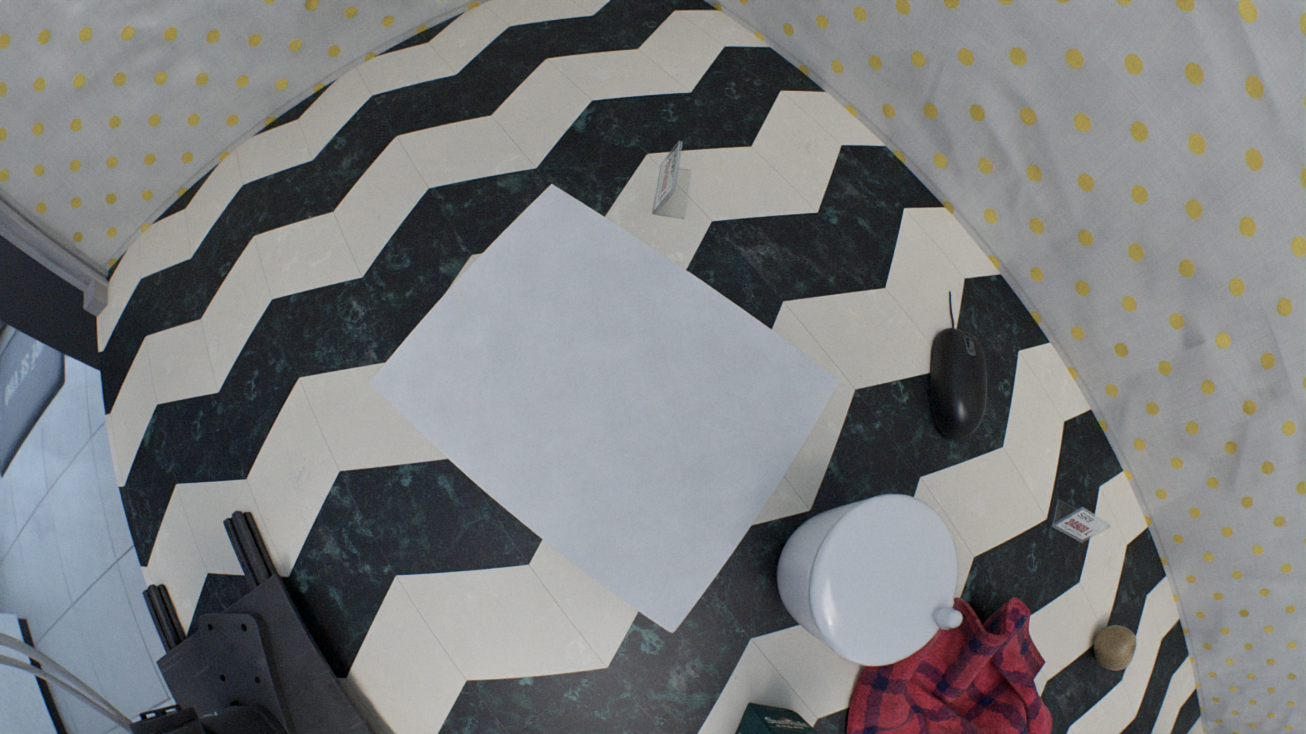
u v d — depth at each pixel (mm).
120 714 113
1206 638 219
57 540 790
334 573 289
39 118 173
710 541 310
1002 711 229
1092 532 293
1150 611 275
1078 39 196
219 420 318
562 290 364
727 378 346
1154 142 184
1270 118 82
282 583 262
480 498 314
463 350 346
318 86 436
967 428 318
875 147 430
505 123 418
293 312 351
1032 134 281
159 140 322
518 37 464
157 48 249
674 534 311
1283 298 117
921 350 360
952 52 300
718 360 350
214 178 400
